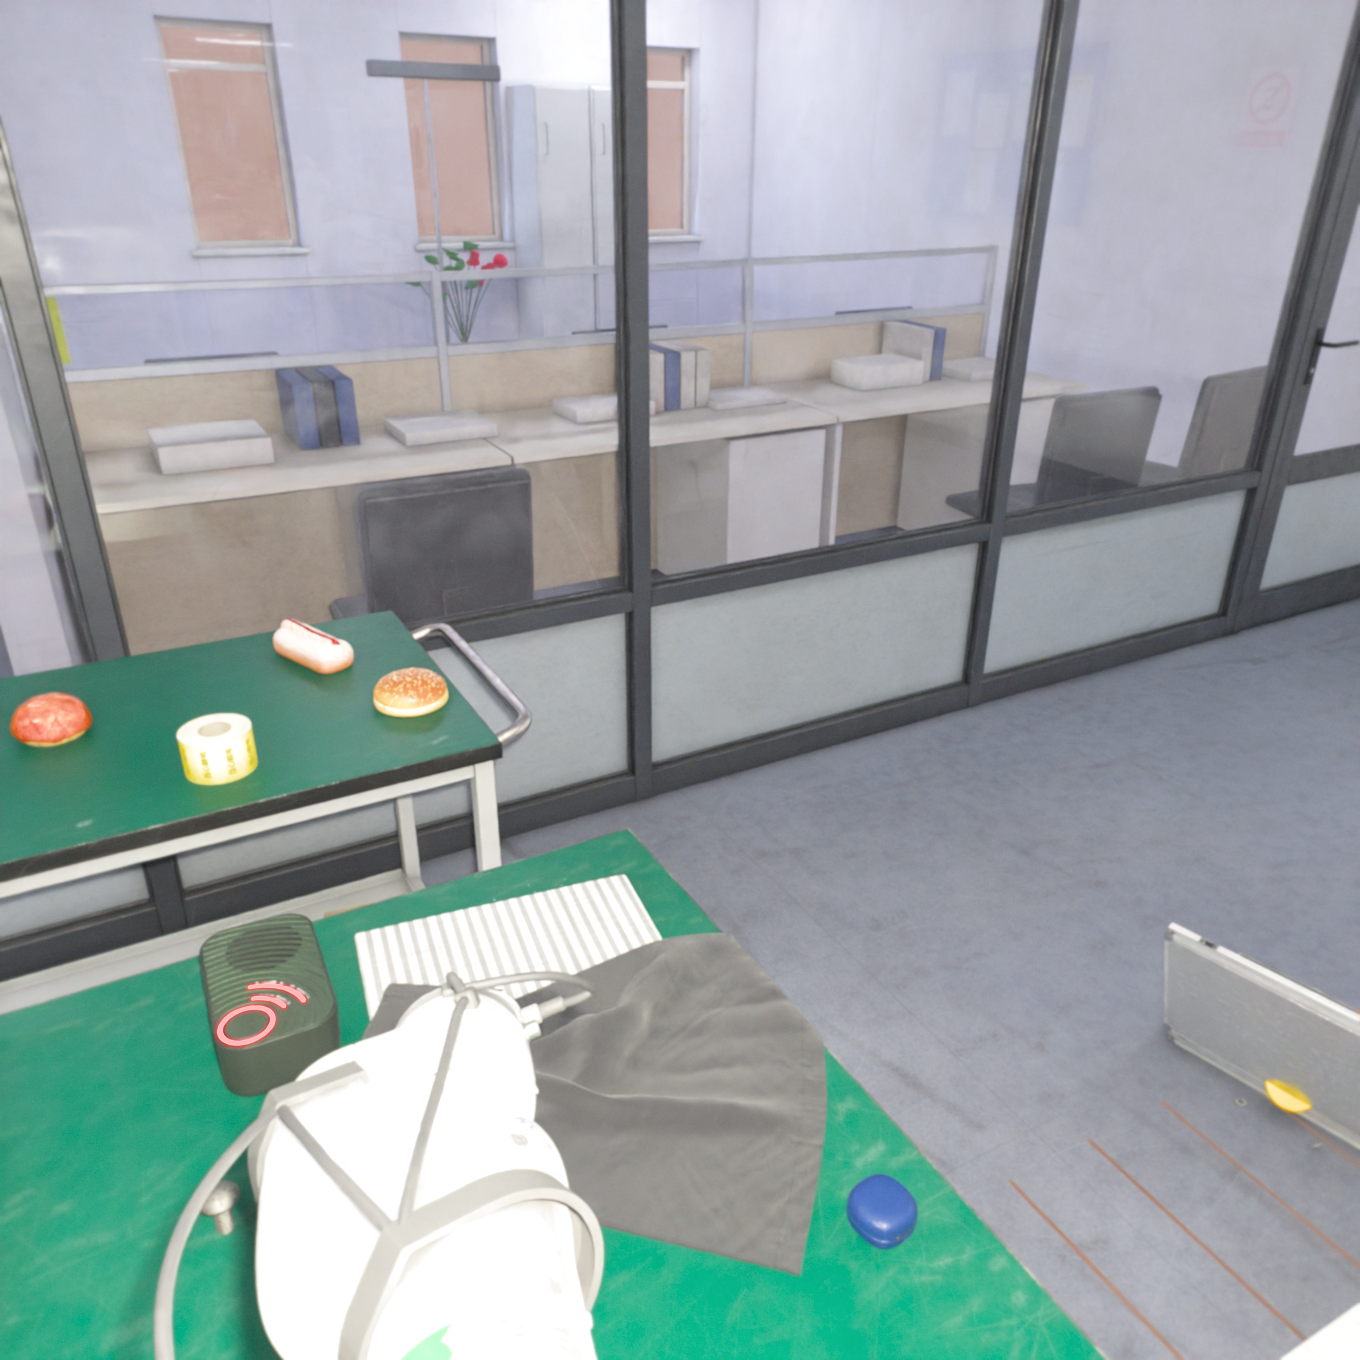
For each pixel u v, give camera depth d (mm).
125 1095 1074
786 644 3138
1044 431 4532
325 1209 446
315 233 6688
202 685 1864
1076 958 2483
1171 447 5362
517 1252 408
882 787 3127
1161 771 3223
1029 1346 860
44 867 1437
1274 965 2473
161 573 3643
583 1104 1037
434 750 1673
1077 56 5397
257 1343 858
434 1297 388
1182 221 5084
